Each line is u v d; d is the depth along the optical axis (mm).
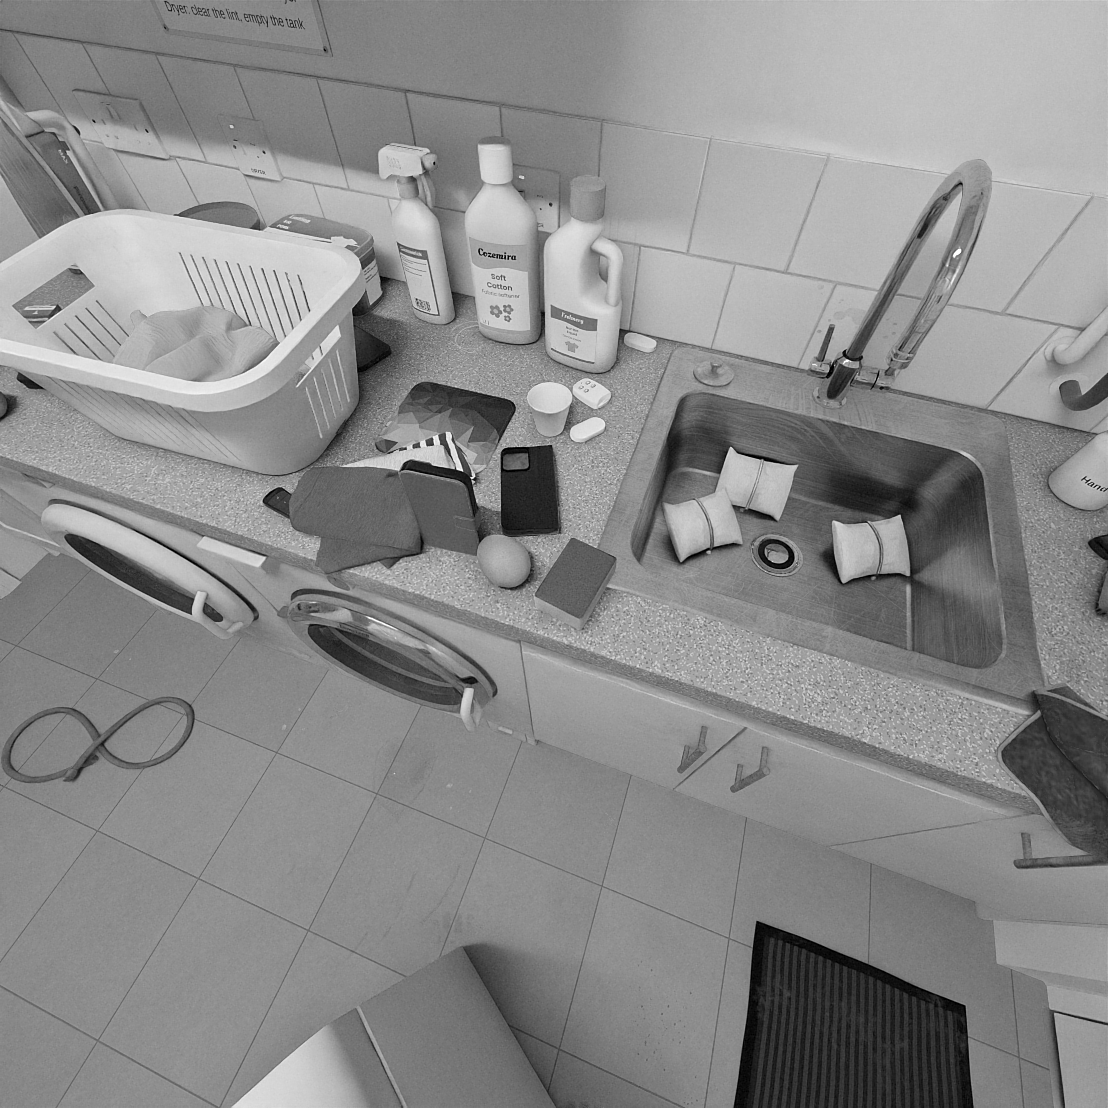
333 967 1160
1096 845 535
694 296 859
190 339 754
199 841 1289
